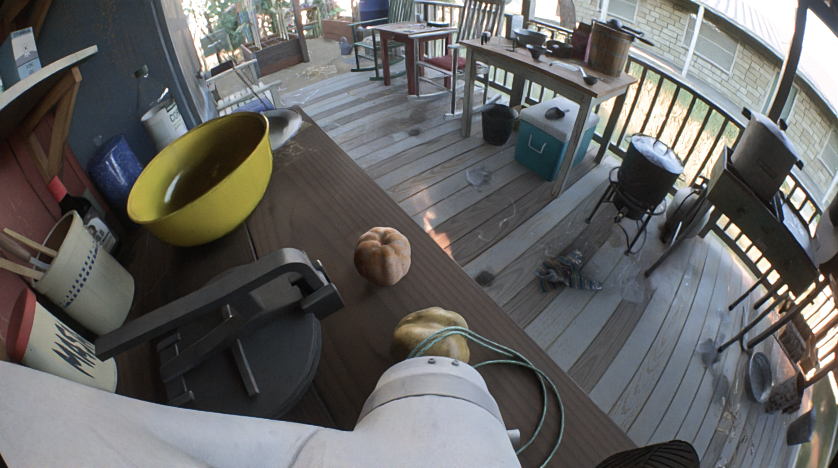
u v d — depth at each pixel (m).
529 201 1.708
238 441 0.052
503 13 1.871
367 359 0.284
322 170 0.495
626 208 1.344
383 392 0.123
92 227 0.301
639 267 1.351
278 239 0.394
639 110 2.687
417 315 0.268
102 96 0.351
